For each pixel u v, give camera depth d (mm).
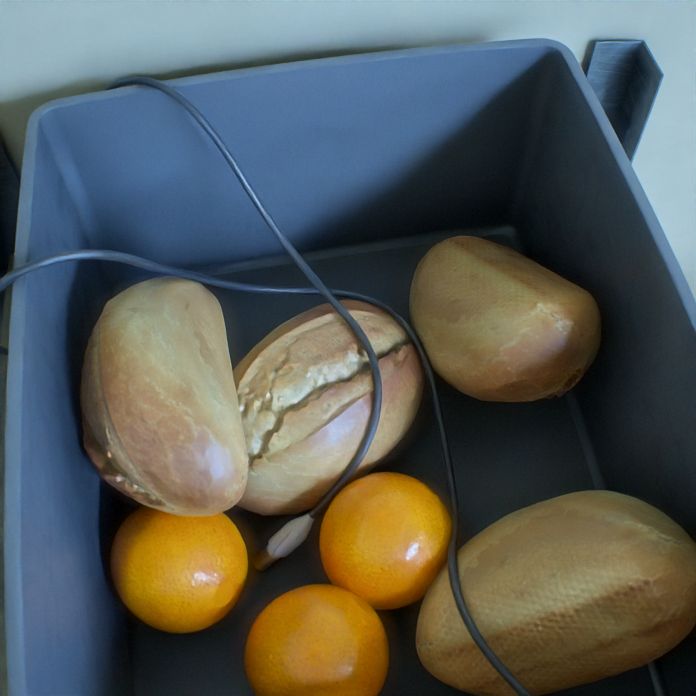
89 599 374
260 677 373
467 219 569
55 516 346
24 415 327
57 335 398
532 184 530
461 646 381
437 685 423
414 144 495
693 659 379
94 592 385
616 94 530
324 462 425
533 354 403
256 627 388
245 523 471
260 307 548
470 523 471
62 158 445
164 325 385
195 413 362
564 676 370
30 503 315
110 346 381
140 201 493
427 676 426
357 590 404
